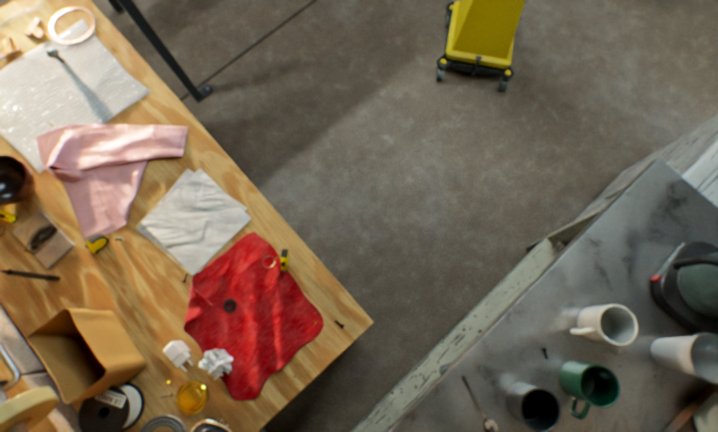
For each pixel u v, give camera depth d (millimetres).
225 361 913
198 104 2090
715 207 1034
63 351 864
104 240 984
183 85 2116
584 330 881
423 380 1540
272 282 980
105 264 989
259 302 962
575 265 996
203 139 1071
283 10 2232
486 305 1609
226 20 2214
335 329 956
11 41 1133
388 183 1993
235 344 946
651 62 2166
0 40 1137
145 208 1024
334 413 1741
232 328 954
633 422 912
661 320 966
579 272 992
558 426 908
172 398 917
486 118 2081
